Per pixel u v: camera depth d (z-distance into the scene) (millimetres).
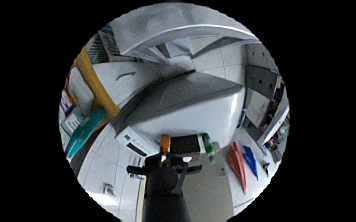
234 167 721
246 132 1045
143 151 365
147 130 270
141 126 259
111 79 198
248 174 517
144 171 117
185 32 68
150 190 62
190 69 787
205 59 680
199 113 214
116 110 202
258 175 377
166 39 85
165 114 225
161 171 97
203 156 1069
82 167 99
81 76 81
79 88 84
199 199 553
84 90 101
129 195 245
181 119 231
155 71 808
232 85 198
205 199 518
